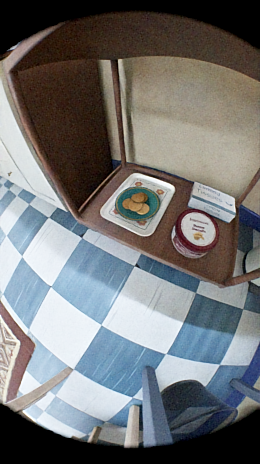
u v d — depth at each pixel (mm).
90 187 725
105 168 771
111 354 379
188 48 77
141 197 559
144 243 487
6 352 276
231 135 354
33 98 193
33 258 593
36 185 578
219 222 519
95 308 483
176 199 585
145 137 572
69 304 487
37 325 418
